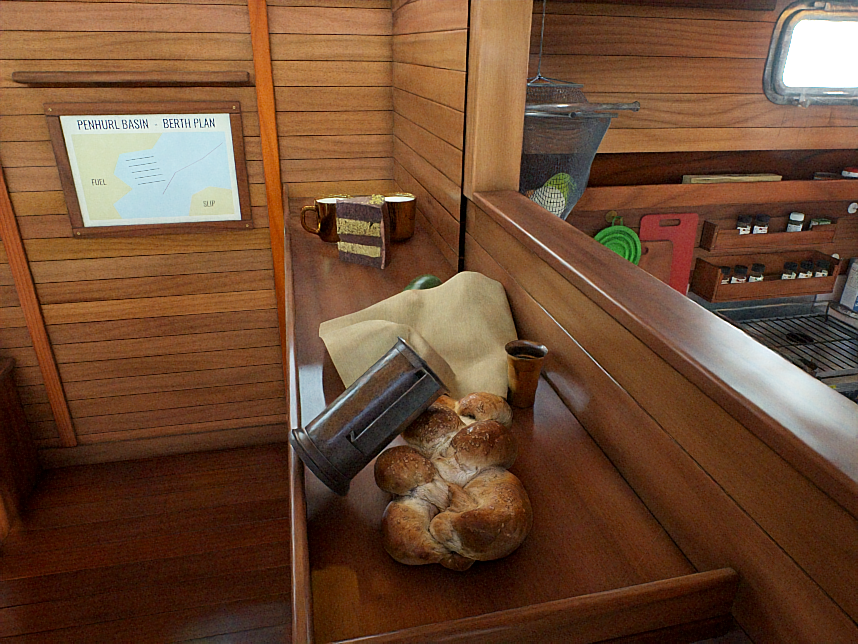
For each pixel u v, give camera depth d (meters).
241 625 1.371
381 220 1.102
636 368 0.561
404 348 0.538
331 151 1.669
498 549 0.465
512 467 0.606
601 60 1.585
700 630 0.444
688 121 1.712
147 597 1.435
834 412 0.400
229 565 1.530
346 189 1.722
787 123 1.785
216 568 1.520
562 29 1.530
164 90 1.516
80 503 1.726
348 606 0.452
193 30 1.476
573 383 0.696
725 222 2.068
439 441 0.548
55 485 1.794
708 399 0.462
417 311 0.861
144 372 1.816
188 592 1.451
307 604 0.406
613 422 0.611
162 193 1.611
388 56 1.600
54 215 1.580
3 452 1.622
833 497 0.346
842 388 1.773
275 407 1.965
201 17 1.468
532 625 0.400
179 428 1.920
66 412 1.799
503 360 0.764
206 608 1.411
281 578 1.495
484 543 0.460
